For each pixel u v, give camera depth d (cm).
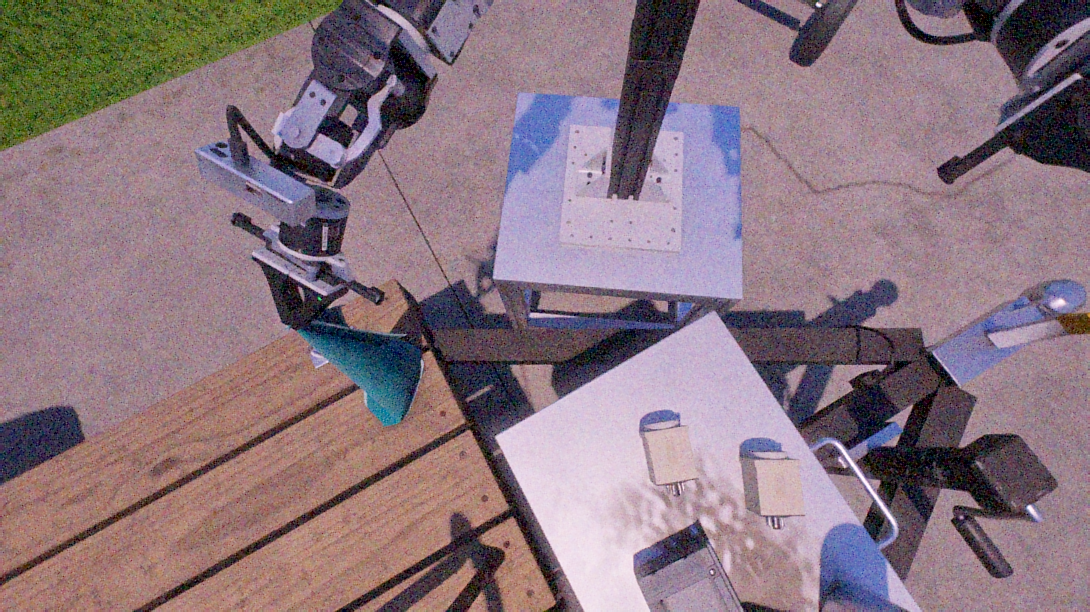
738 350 57.8
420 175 144.9
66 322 133.7
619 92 152.0
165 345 131.5
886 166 143.3
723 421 55.7
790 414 123.9
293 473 80.3
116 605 76.2
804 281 133.8
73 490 81.2
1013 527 115.9
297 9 163.4
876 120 147.8
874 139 145.9
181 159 147.6
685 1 50.0
